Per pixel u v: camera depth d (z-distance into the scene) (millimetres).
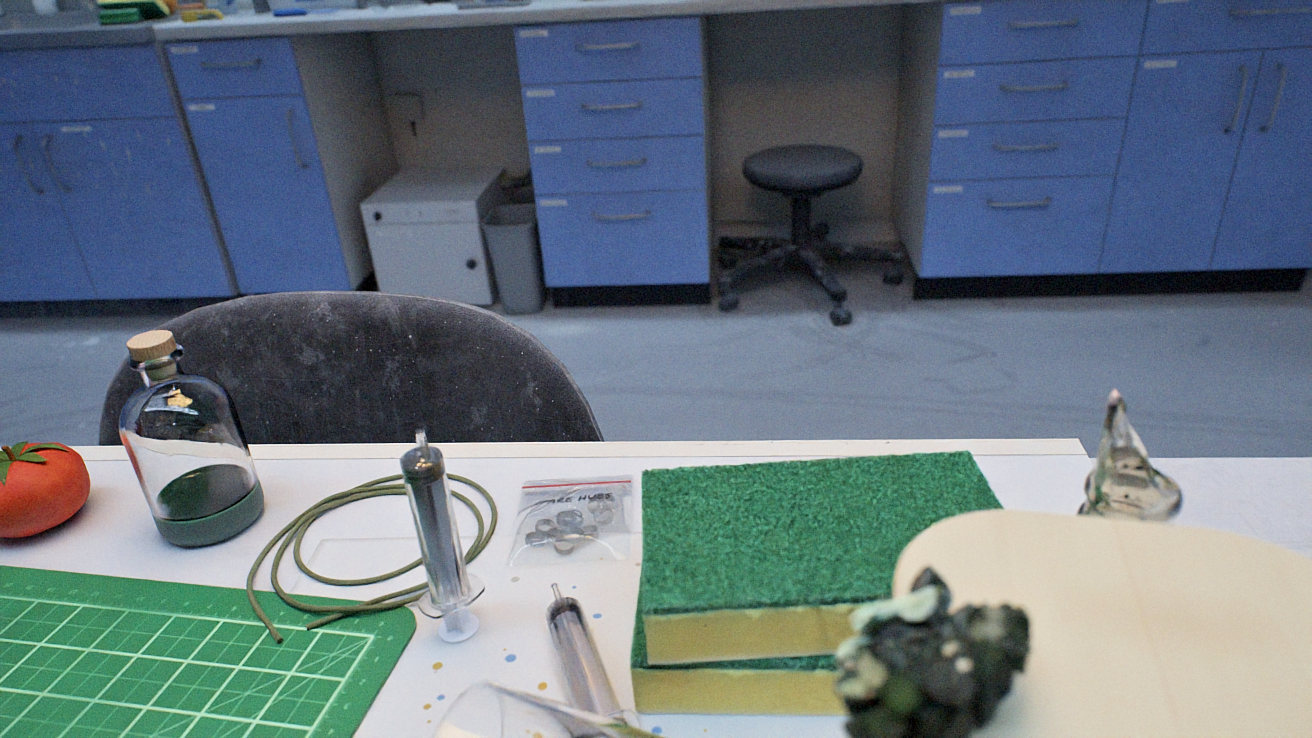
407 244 2771
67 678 391
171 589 439
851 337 2534
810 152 2714
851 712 184
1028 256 2566
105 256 2772
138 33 2419
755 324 2647
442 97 3054
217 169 2628
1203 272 2622
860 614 203
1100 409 2122
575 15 2327
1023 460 499
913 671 175
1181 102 2340
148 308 2932
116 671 393
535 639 398
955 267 2598
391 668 386
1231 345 2364
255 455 549
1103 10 2251
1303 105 2322
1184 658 203
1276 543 435
